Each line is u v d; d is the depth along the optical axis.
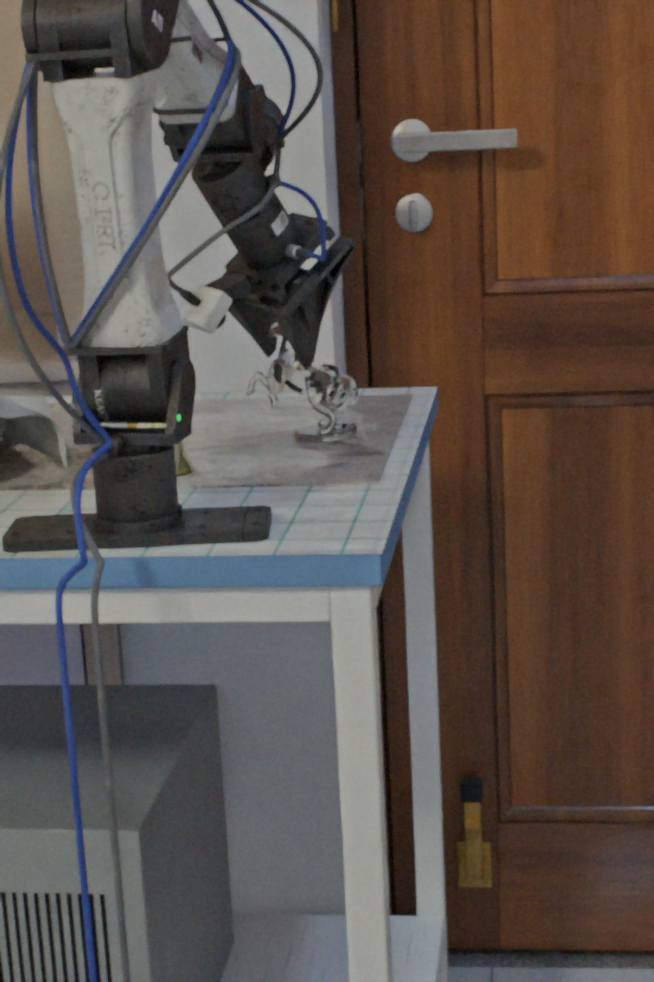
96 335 1.273
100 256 1.251
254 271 1.558
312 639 2.076
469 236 2.072
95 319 1.259
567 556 2.167
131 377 1.277
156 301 1.268
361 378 2.110
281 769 2.122
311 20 1.897
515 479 2.150
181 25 1.320
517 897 2.280
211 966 1.787
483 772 2.241
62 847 1.509
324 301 1.579
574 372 2.099
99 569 1.191
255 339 1.622
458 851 2.269
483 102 2.034
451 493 2.154
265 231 1.525
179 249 1.977
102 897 1.515
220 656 2.095
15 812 1.545
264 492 1.428
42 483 1.490
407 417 1.692
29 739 1.712
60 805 1.555
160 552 1.269
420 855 1.932
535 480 2.147
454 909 2.294
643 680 2.196
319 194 1.943
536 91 2.031
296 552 1.251
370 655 1.268
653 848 2.240
